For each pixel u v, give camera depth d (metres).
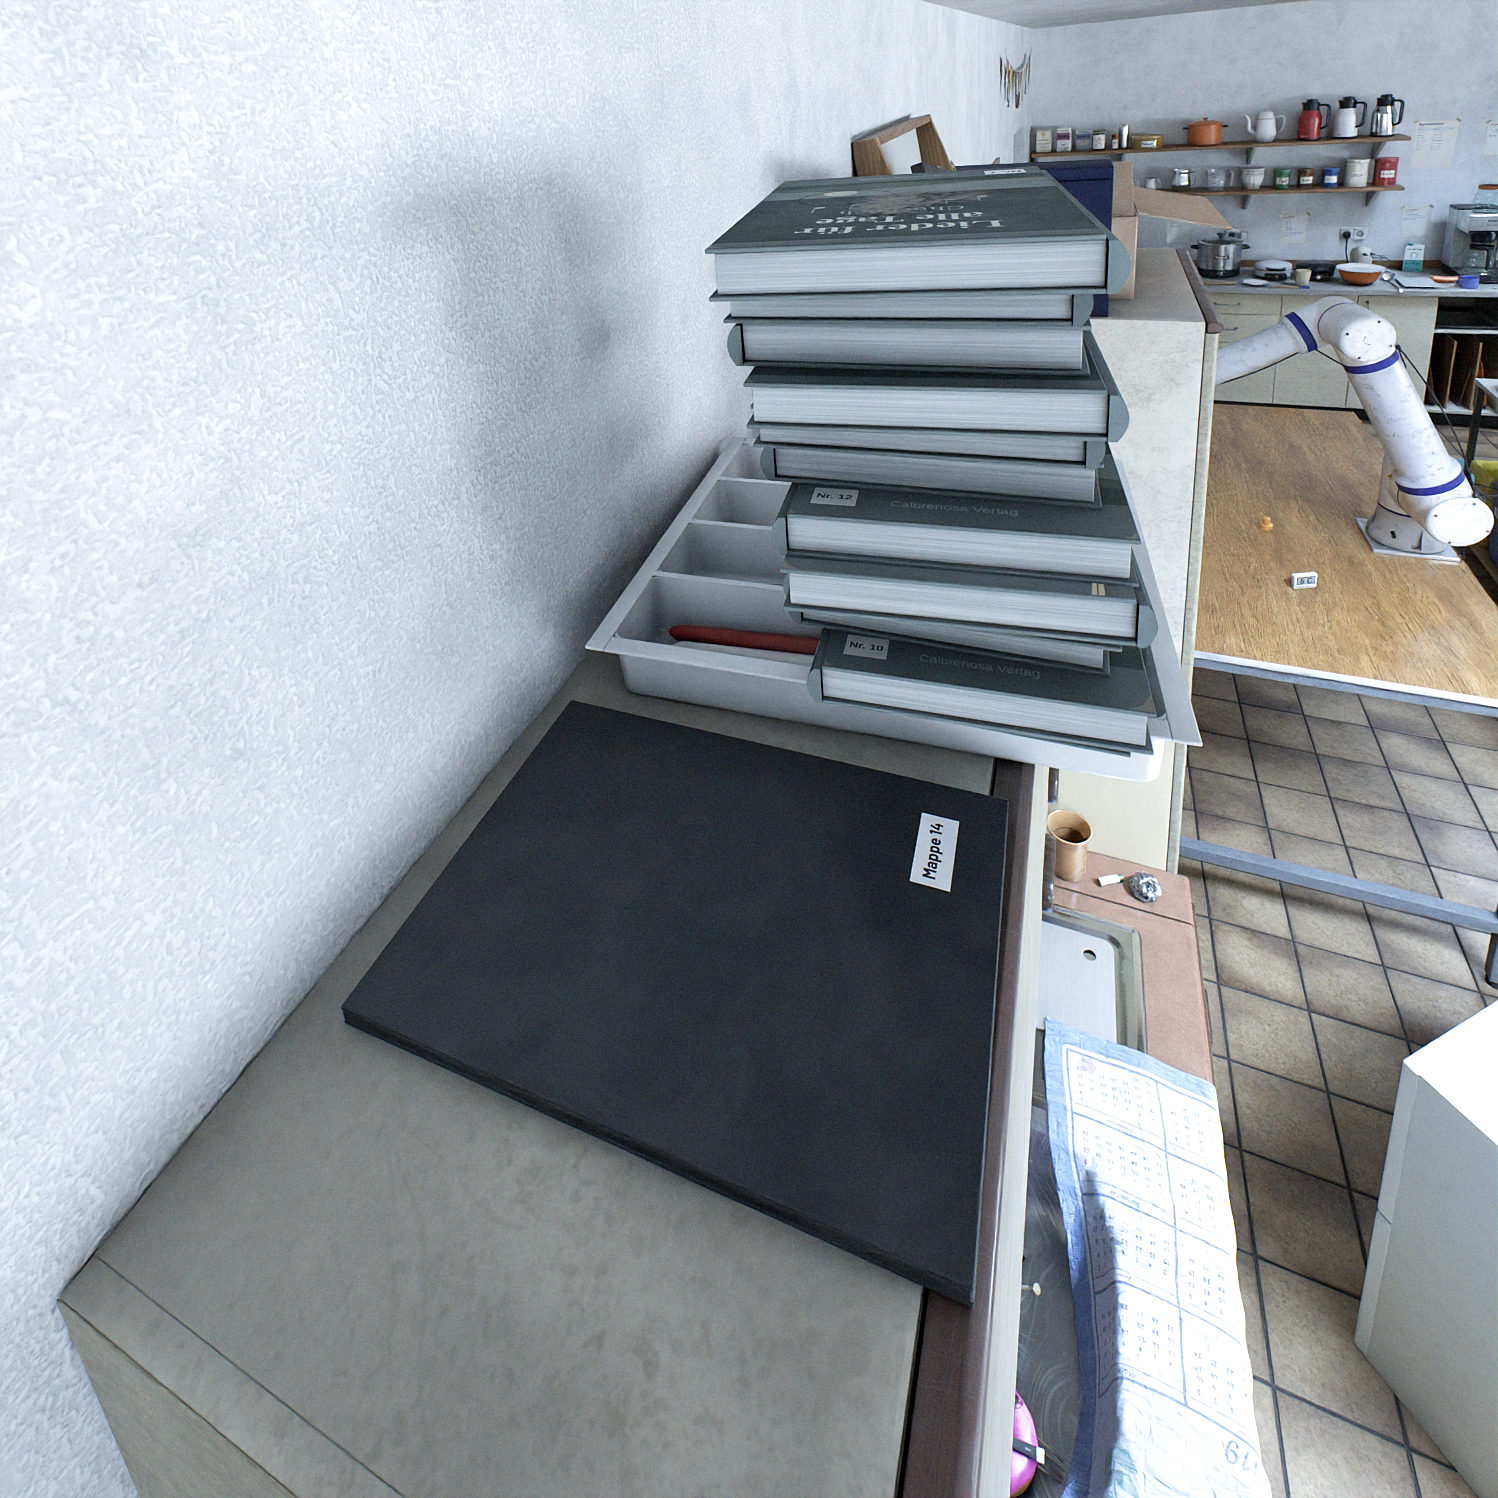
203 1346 0.341
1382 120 5.370
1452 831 2.727
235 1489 0.326
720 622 0.735
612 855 0.529
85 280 0.360
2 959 0.339
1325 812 2.833
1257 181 5.736
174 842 0.403
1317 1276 1.786
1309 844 2.728
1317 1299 1.754
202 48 0.404
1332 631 2.366
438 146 0.554
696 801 0.563
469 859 0.536
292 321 0.455
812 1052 0.413
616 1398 0.318
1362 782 2.932
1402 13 5.332
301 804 0.470
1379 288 5.287
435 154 0.551
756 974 0.451
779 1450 0.302
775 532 0.503
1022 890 0.500
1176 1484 0.984
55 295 0.350
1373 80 5.480
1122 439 1.529
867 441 0.502
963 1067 0.401
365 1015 0.449
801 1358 0.323
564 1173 0.385
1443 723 3.143
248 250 0.430
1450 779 2.912
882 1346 0.324
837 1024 0.424
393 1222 0.374
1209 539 2.850
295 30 0.451
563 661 0.708
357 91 0.491
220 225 0.415
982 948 0.453
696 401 0.939
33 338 0.343
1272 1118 2.052
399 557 0.532
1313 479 3.163
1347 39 5.477
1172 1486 0.983
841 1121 0.385
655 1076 0.409
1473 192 5.430
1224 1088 2.119
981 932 0.462
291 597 0.460
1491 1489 1.478
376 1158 0.397
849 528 0.491
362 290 0.499
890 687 0.524
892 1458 0.298
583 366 0.723
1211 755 3.099
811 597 0.495
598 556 0.755
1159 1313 1.118
